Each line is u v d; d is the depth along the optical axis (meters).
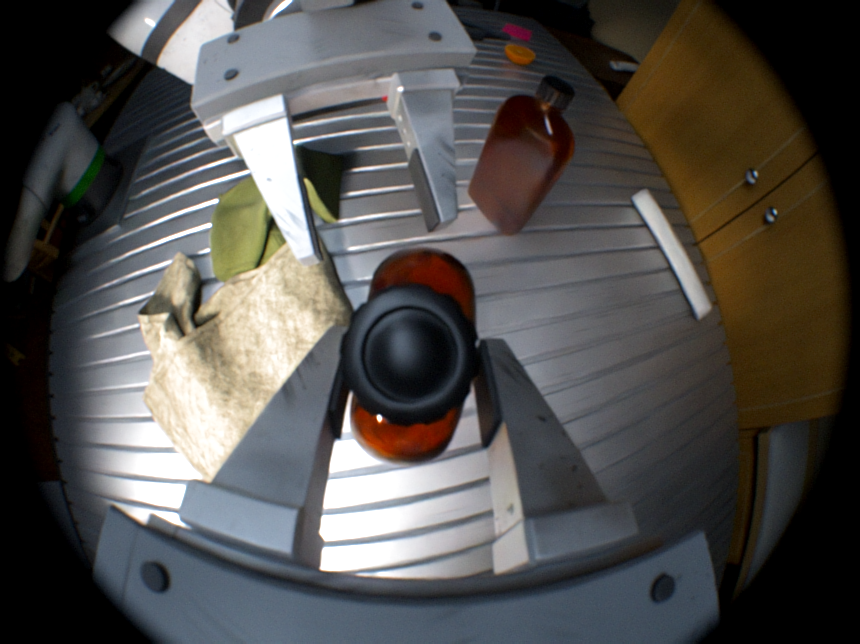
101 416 0.263
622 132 0.523
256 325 0.326
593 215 0.434
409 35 0.101
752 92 0.219
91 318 0.305
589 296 0.393
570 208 0.431
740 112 0.279
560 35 0.793
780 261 0.302
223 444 0.275
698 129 0.413
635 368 0.374
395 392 0.067
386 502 0.310
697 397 0.375
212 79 0.083
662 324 0.401
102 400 0.269
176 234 0.350
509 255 0.394
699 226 0.507
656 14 0.576
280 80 0.094
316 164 0.388
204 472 0.274
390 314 0.070
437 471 0.315
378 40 0.098
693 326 0.409
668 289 0.419
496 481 0.075
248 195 0.368
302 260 0.108
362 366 0.068
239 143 0.097
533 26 0.652
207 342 0.296
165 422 0.281
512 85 0.510
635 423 0.360
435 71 0.111
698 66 0.319
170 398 0.280
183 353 0.273
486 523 0.303
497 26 0.618
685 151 0.477
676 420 0.361
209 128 0.096
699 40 0.268
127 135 0.398
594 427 0.346
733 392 0.389
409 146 0.122
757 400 0.378
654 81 0.467
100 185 0.300
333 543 0.286
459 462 0.320
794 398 0.269
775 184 0.266
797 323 0.271
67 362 0.265
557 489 0.060
